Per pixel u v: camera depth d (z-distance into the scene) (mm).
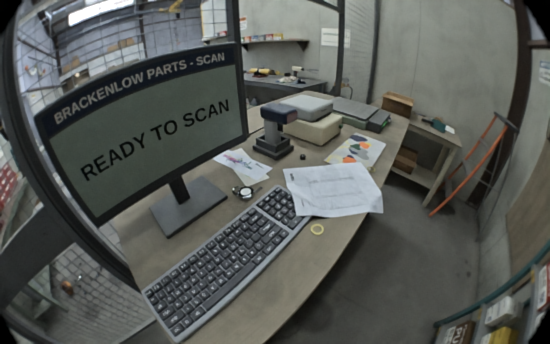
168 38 7109
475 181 1363
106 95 229
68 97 168
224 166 637
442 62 1143
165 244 394
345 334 841
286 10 1965
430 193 1489
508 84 608
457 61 1005
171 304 269
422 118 1382
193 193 515
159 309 251
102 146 259
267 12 2151
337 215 457
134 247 377
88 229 399
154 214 450
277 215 439
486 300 356
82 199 250
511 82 561
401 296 968
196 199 496
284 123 566
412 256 1205
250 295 310
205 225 444
